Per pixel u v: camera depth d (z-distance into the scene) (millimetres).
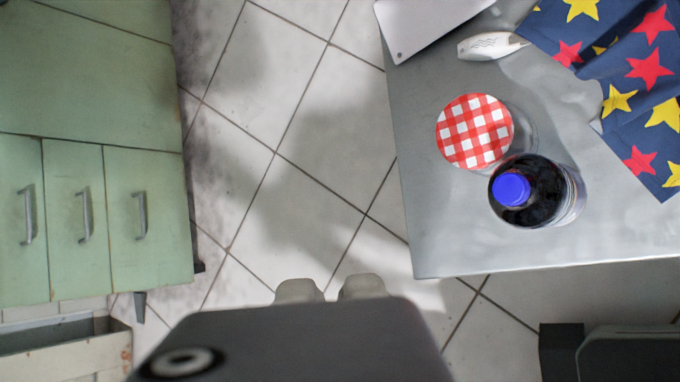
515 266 560
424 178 615
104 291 1549
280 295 212
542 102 553
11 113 1412
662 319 1234
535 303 1374
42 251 1420
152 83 1820
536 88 557
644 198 504
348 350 54
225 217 1911
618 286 1281
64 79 1554
